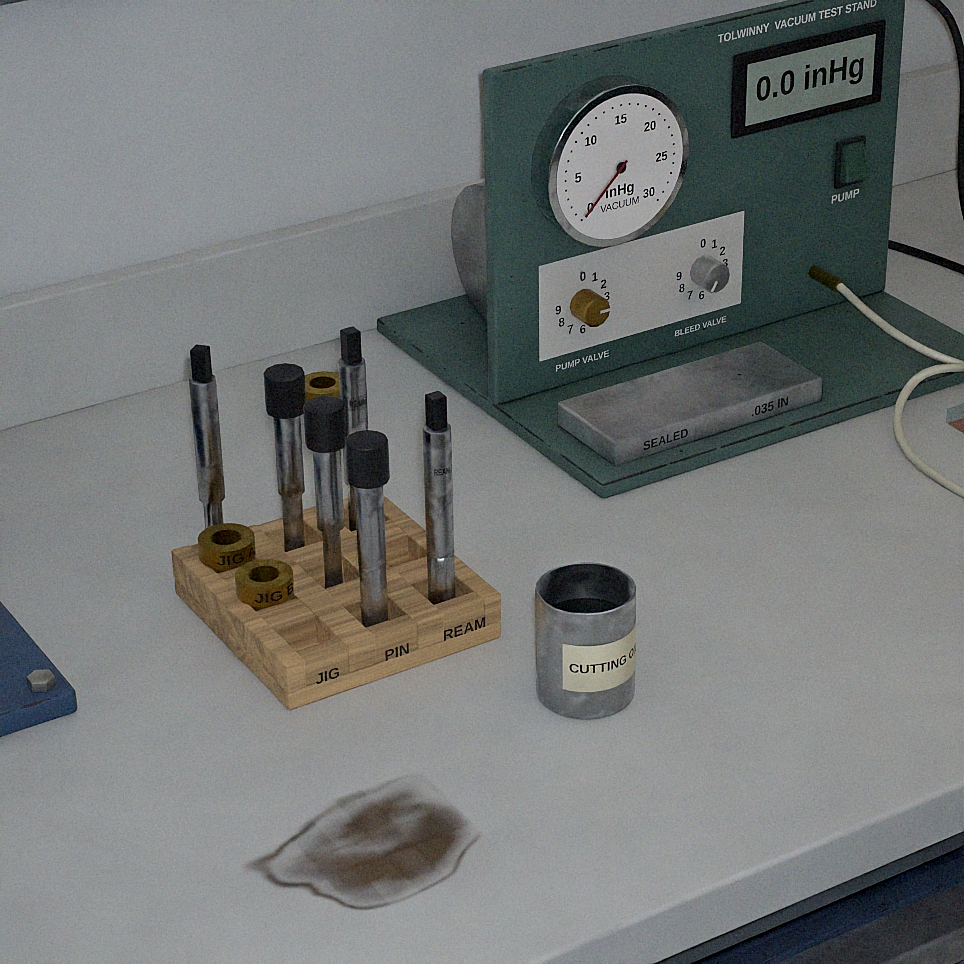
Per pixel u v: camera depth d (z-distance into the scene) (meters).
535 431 1.656
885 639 1.449
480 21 1.789
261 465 1.647
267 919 1.236
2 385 1.681
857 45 1.719
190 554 1.487
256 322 1.768
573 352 1.705
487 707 1.395
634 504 1.592
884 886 1.545
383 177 1.801
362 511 1.390
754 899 1.273
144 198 1.704
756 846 1.280
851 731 1.368
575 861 1.272
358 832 1.295
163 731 1.380
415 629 1.419
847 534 1.554
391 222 1.794
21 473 1.643
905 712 1.383
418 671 1.428
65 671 1.435
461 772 1.341
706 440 1.641
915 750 1.351
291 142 1.748
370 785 1.332
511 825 1.299
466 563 1.532
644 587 1.504
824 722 1.376
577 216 1.628
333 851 1.283
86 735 1.378
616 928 1.227
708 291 1.725
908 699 1.394
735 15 1.662
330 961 1.207
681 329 1.748
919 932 1.432
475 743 1.364
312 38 1.722
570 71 1.605
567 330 1.693
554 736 1.369
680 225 1.708
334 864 1.273
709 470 1.630
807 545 1.544
